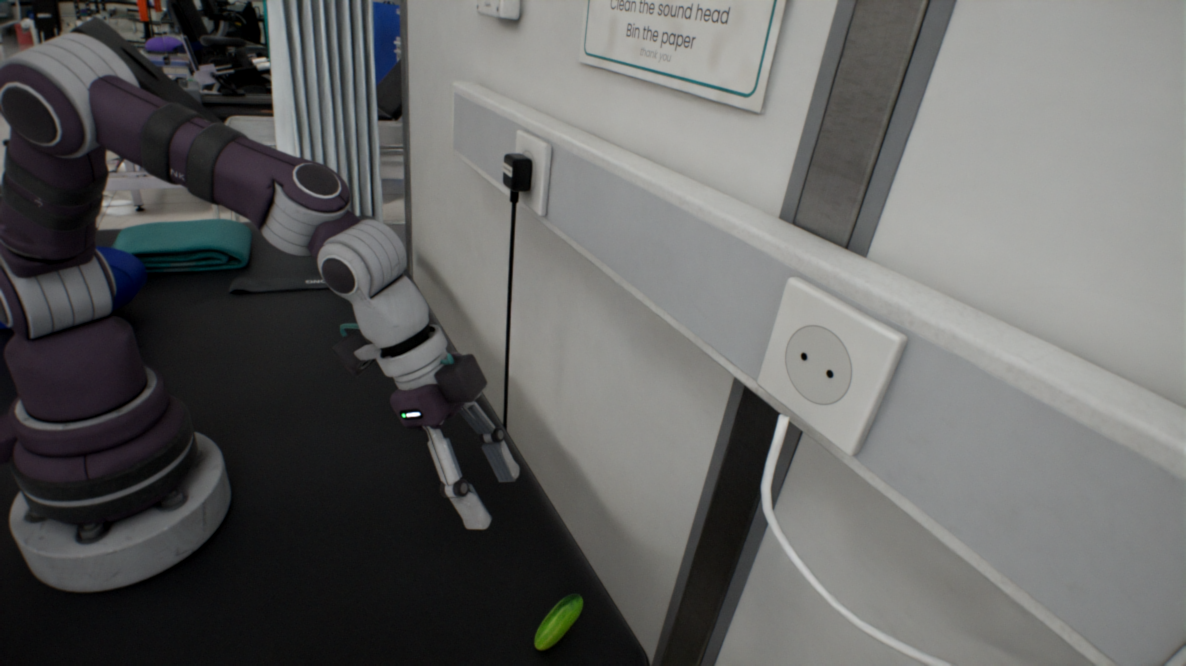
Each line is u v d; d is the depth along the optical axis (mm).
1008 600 329
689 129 517
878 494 398
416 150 1374
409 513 601
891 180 356
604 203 566
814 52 393
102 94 308
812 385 361
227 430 677
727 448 531
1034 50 281
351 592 513
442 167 1204
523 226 874
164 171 325
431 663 466
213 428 677
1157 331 255
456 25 1013
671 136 540
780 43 417
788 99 418
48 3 3854
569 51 682
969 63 309
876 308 327
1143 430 227
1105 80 258
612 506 747
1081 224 275
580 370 774
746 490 511
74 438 441
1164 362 254
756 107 437
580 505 834
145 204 3171
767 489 384
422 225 1420
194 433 549
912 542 379
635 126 588
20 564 490
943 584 364
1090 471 245
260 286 991
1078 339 283
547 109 752
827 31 382
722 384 526
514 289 941
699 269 456
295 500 599
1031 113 287
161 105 321
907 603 388
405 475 648
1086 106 266
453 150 963
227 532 554
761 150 447
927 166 337
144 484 483
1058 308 289
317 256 346
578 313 756
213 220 1100
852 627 432
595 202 581
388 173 1836
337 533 568
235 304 936
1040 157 286
